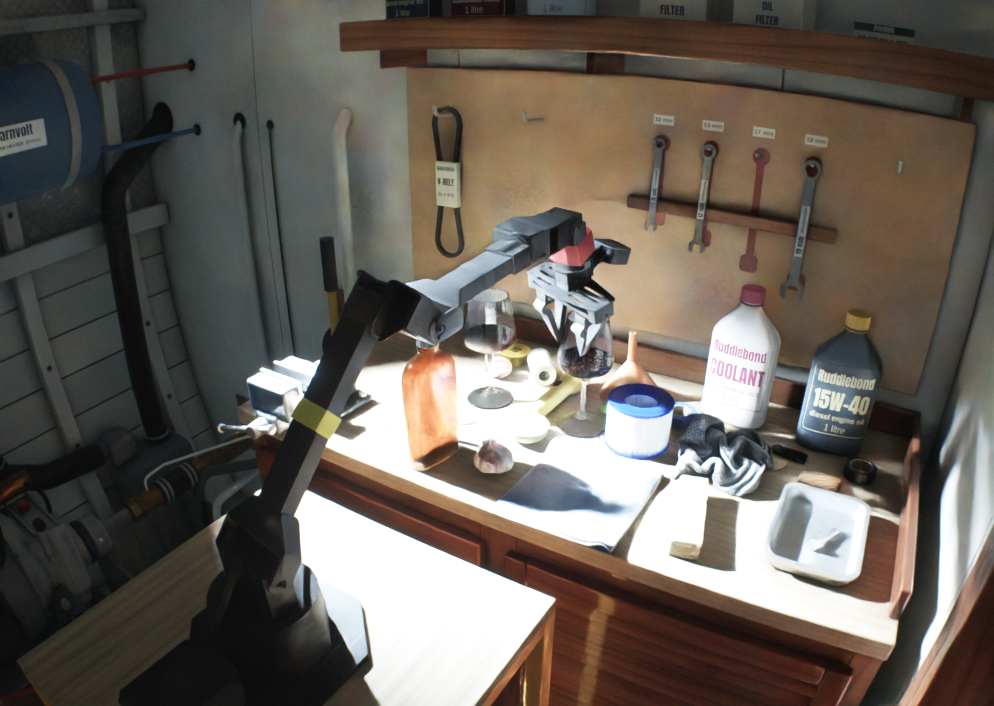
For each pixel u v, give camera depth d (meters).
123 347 2.014
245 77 1.606
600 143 1.208
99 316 1.921
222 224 1.869
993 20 0.808
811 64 0.824
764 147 1.062
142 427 2.096
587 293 0.980
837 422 1.045
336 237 1.653
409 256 1.558
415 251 1.524
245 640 0.629
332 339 0.691
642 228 1.232
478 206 1.394
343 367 0.671
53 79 1.312
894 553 0.852
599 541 0.879
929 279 0.999
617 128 1.180
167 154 1.890
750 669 0.842
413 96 1.366
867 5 0.897
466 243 1.445
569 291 0.987
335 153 1.485
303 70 1.503
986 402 0.767
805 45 0.817
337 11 1.391
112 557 1.809
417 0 1.154
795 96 1.003
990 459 0.677
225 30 1.580
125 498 1.967
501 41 1.038
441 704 0.653
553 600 0.790
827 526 0.908
